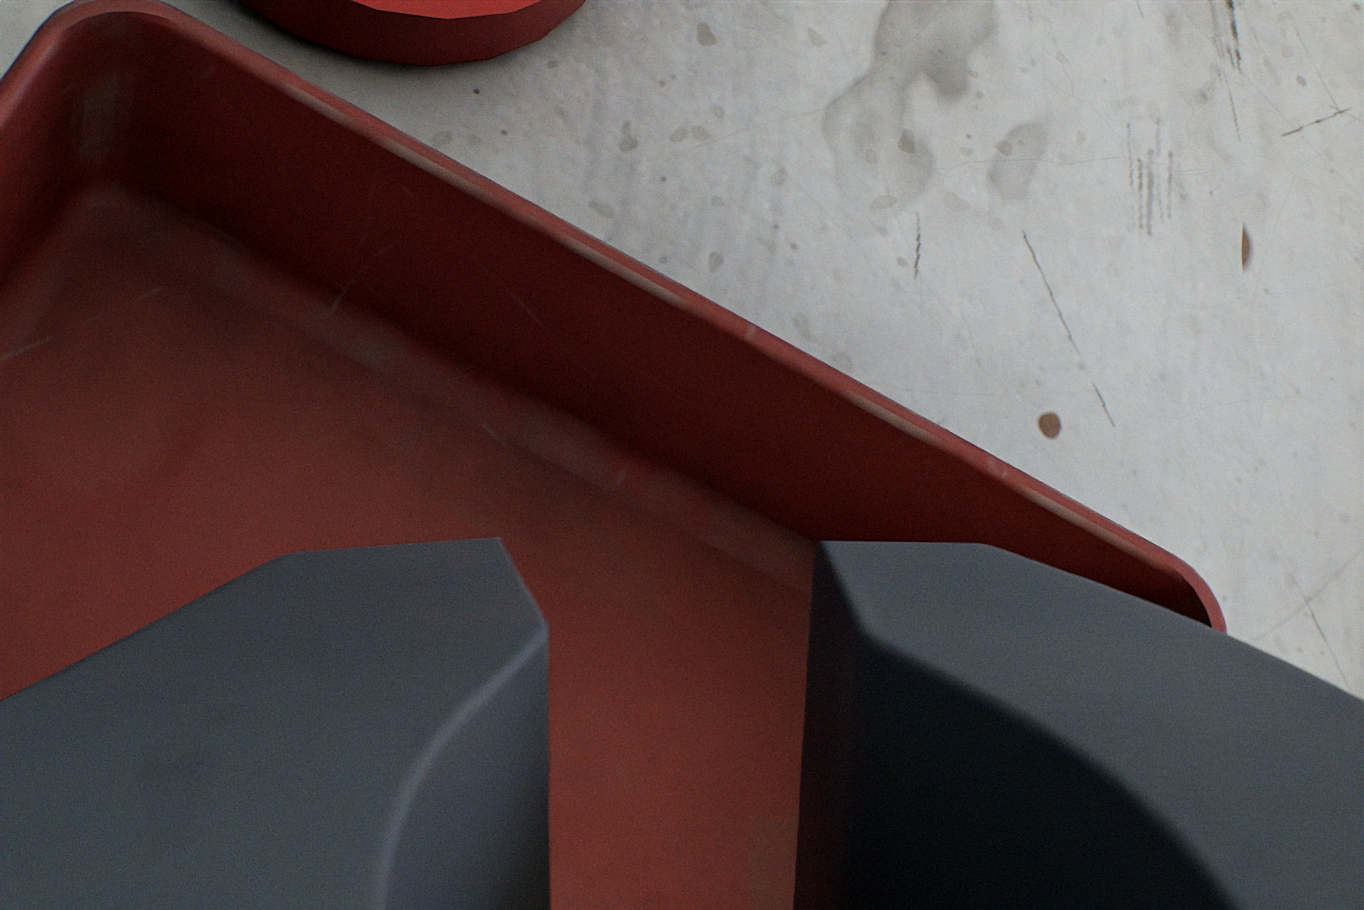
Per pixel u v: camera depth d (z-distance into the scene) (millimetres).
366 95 234
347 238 201
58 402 201
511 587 97
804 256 251
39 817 65
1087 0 290
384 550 108
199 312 211
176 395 207
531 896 90
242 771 69
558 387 214
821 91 262
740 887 211
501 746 81
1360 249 293
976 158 269
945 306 257
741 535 227
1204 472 264
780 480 214
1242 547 262
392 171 185
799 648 225
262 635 88
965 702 80
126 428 203
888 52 270
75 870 61
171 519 201
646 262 241
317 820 64
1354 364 284
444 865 74
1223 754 72
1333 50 309
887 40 271
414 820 68
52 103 180
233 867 61
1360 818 66
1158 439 263
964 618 92
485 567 103
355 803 66
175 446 204
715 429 209
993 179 269
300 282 214
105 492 200
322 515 208
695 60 256
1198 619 200
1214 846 63
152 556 199
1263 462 269
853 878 94
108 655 85
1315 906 60
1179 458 263
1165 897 65
